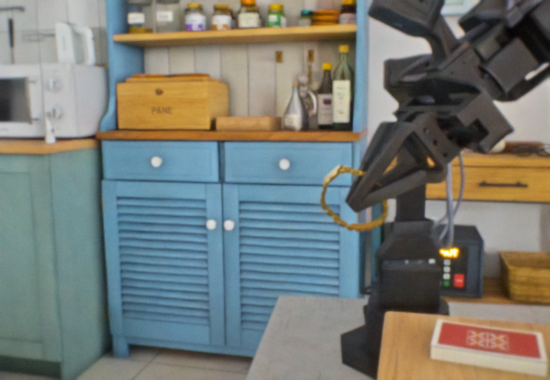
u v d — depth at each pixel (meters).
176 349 2.154
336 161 1.747
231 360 2.056
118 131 1.920
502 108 1.938
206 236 1.908
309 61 2.052
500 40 0.453
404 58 0.676
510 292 1.771
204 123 1.927
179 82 1.928
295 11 2.041
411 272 0.801
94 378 1.927
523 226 1.979
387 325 0.522
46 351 1.842
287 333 0.913
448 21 1.939
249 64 2.113
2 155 1.769
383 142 0.436
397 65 0.684
